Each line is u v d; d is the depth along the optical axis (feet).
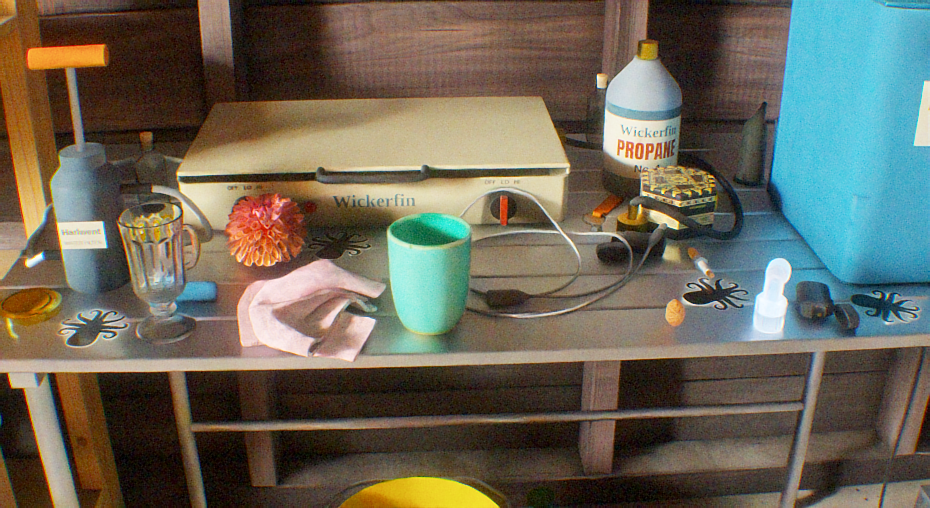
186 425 5.380
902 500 6.107
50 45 4.984
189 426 5.396
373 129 4.223
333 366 3.110
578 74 5.274
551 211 3.961
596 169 4.540
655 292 3.480
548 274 3.603
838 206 3.523
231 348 3.117
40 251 3.727
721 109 5.414
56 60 3.141
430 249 3.032
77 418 5.248
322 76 5.182
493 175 4.348
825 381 6.259
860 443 6.295
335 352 3.067
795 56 3.876
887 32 3.142
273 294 3.222
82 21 4.946
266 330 3.045
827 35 3.552
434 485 5.136
